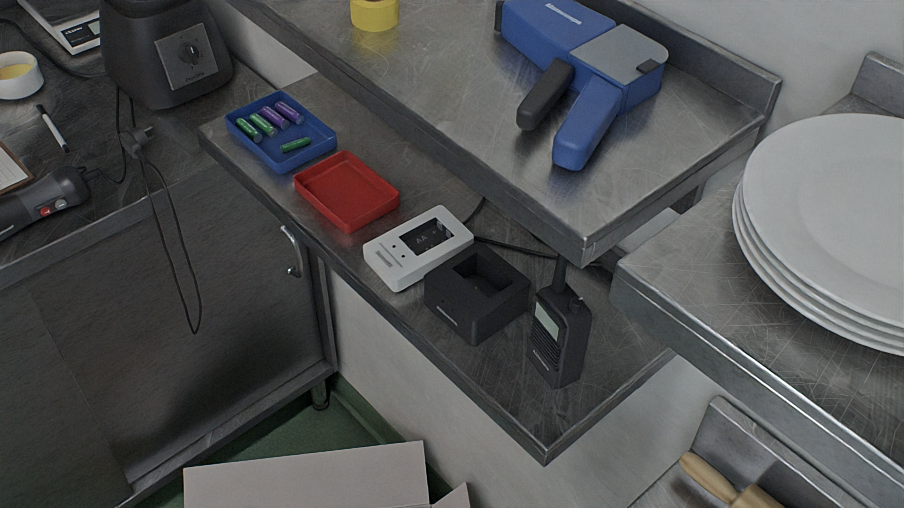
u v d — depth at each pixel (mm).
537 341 923
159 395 1699
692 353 547
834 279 507
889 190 571
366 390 2010
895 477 467
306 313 1880
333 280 1826
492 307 949
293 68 1479
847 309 496
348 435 2094
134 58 1434
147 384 1657
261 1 885
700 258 565
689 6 792
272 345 1861
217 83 1528
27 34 1652
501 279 994
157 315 1571
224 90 1544
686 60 809
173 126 1470
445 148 749
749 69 761
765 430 1000
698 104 781
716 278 553
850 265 523
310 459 1809
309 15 869
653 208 715
